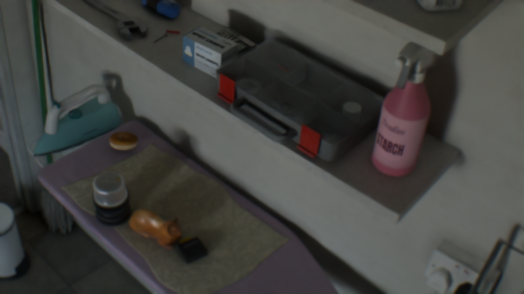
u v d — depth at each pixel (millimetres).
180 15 1527
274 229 1511
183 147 1795
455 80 1067
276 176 1528
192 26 1483
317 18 1265
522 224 1038
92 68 2040
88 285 2332
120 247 1457
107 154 1749
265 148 1523
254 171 1586
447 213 1166
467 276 1114
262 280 1373
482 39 1002
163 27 1478
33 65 2385
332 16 1234
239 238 1485
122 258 1438
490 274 1097
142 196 1607
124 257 1433
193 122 1714
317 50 1293
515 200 1037
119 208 1491
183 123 1752
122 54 1869
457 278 1140
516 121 995
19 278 2340
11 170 2892
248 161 1591
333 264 1477
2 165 2919
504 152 1030
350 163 1079
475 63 1026
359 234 1374
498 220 1077
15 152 2520
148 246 1461
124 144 1731
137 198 1601
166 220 1536
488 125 1041
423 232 1228
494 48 990
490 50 996
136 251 1447
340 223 1410
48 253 2465
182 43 1419
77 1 1583
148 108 1864
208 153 1712
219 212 1562
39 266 2402
